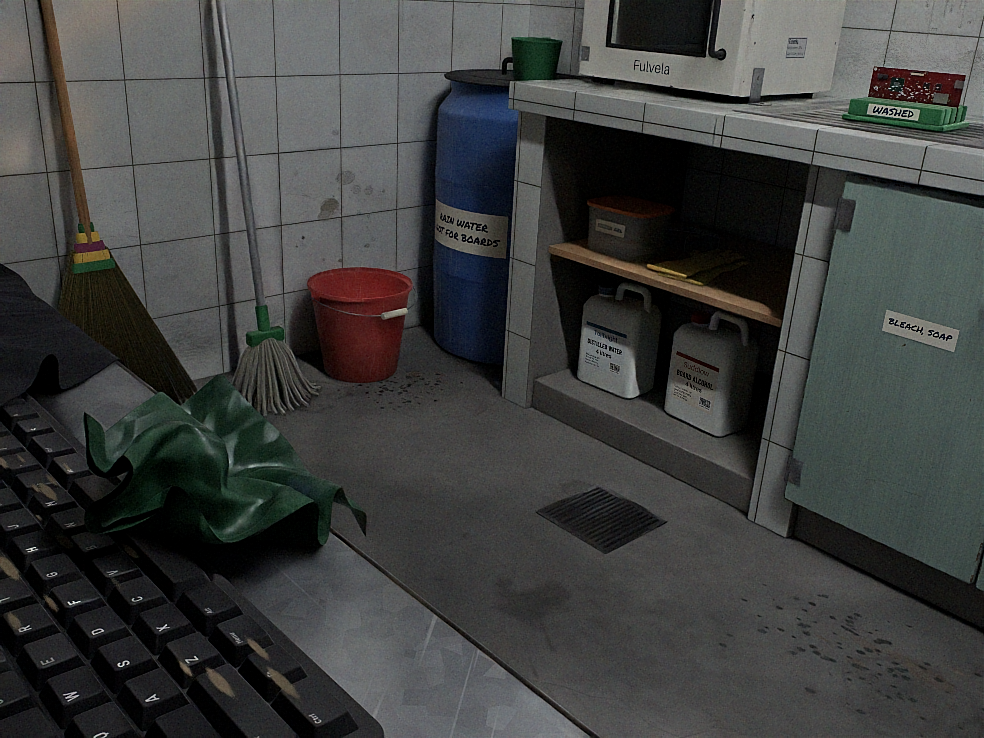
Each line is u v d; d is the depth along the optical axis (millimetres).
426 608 400
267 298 2636
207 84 2324
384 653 372
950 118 1782
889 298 1655
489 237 2603
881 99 1864
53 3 2035
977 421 1587
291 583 412
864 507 1783
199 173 2383
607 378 2398
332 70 2548
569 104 2102
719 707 1485
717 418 2176
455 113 2553
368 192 2756
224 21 2203
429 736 332
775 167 2436
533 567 1817
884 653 1630
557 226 2350
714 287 2085
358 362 2565
